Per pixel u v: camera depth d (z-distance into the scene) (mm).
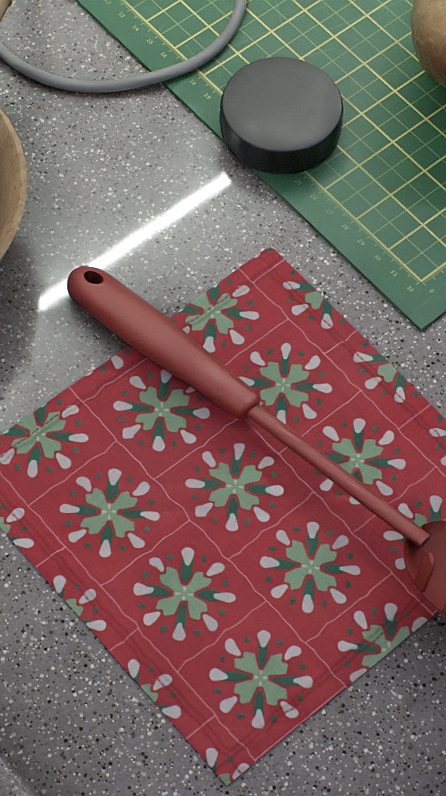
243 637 839
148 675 828
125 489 876
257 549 862
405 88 1003
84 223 954
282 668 832
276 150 953
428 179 972
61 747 811
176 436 891
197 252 947
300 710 822
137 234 952
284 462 886
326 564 859
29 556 856
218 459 885
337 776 808
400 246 950
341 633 841
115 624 840
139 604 846
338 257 948
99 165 973
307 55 1013
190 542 862
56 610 844
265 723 819
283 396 904
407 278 940
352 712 823
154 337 897
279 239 953
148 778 805
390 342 923
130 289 921
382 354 919
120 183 968
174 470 882
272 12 1028
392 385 909
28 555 857
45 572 852
